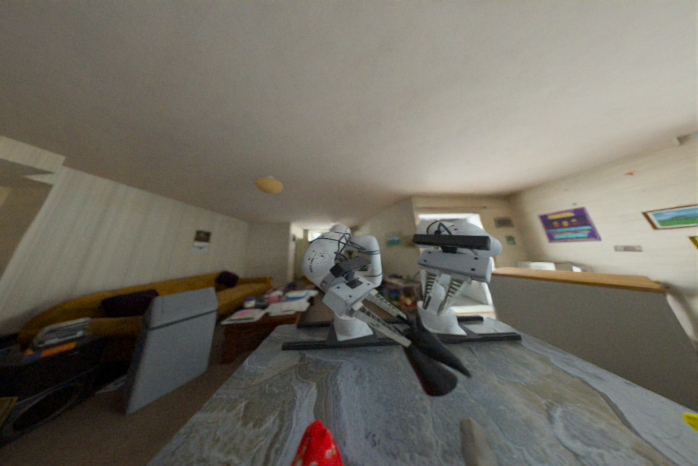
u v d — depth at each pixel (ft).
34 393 2.467
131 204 5.926
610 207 5.027
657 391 2.435
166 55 2.076
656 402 0.878
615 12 1.799
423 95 2.710
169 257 7.152
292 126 3.299
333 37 1.945
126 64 2.162
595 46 2.103
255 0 1.645
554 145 4.155
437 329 1.584
